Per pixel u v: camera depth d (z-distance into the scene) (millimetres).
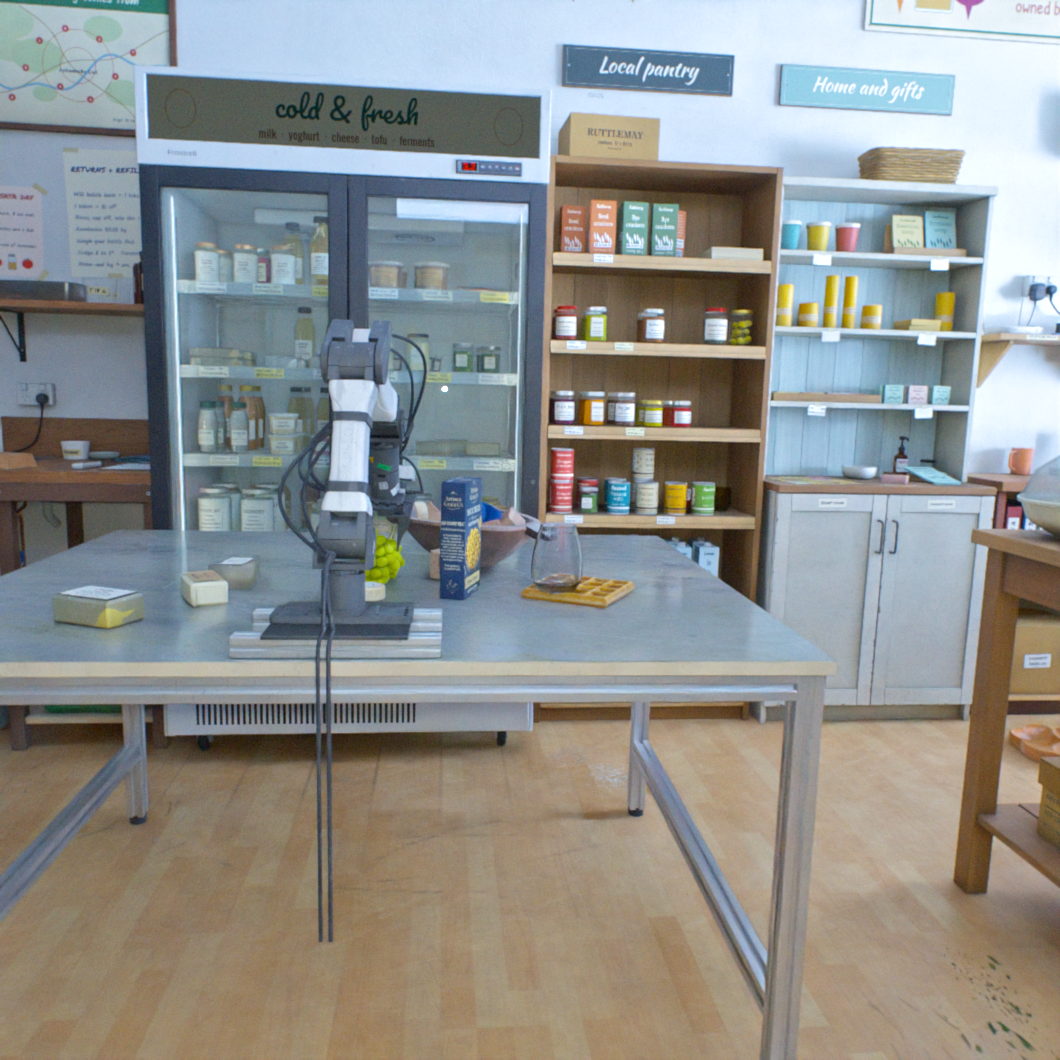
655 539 2264
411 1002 1636
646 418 2974
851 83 3156
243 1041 1528
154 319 2405
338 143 2388
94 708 2755
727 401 3277
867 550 3027
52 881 2005
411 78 3026
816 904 1990
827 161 3203
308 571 1754
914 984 1723
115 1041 1520
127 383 3086
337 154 2385
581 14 3047
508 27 3031
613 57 3065
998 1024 1617
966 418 3175
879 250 3247
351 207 2411
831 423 3328
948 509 3025
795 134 3178
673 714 3118
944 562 3061
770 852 2215
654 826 2334
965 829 2049
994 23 3177
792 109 3164
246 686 1188
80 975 1688
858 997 1681
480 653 1226
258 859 2121
